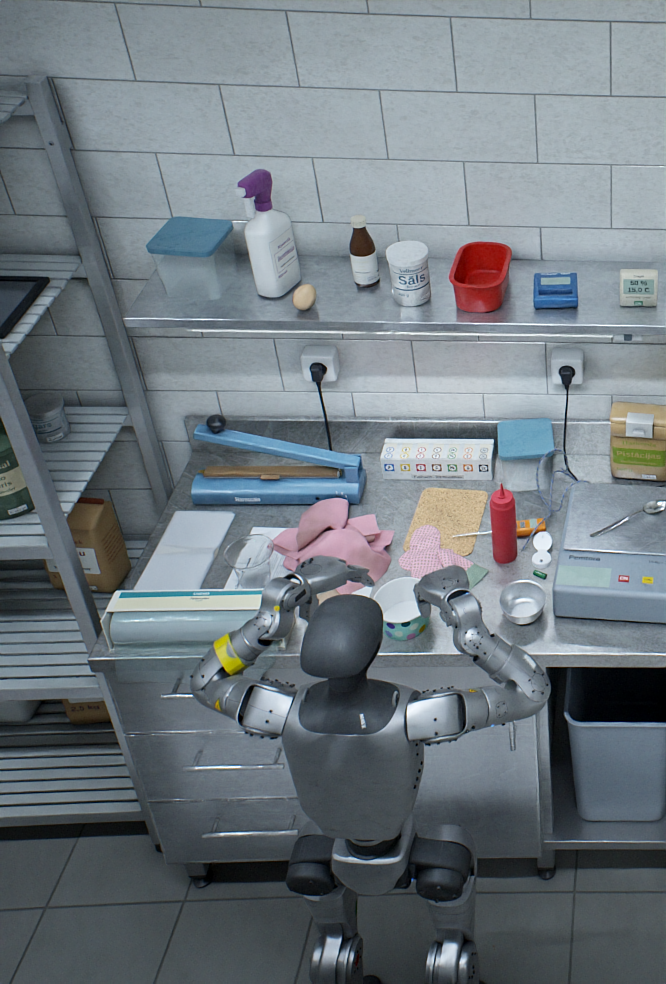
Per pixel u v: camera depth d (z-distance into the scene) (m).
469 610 2.073
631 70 2.289
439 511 2.658
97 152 2.386
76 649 2.695
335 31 2.243
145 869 2.924
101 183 2.424
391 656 2.343
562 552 2.449
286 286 2.392
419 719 1.946
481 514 2.652
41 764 2.967
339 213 2.465
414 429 2.777
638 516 2.527
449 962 2.355
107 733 3.220
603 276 2.483
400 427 2.773
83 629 2.514
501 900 2.862
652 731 2.614
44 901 2.868
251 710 1.967
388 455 2.709
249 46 2.261
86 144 2.376
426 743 1.961
